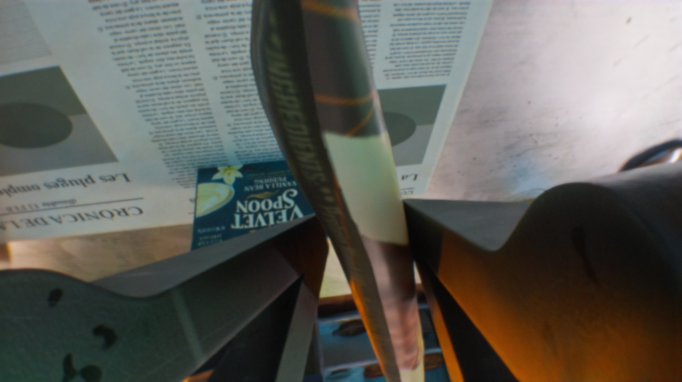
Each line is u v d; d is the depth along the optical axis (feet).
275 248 0.198
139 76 0.805
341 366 9.526
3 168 0.939
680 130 1.323
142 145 0.973
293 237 0.224
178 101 0.880
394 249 0.173
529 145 1.250
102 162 0.996
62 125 0.869
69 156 0.955
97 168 1.011
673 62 1.015
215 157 1.057
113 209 1.171
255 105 0.930
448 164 1.266
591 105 1.128
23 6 0.621
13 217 1.115
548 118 1.149
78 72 0.765
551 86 1.035
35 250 1.292
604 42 0.925
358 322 10.367
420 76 0.937
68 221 1.182
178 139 0.979
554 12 0.834
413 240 0.244
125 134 0.932
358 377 10.468
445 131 1.123
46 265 1.389
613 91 1.088
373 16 0.785
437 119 1.075
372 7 0.767
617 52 0.959
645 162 1.419
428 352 9.763
